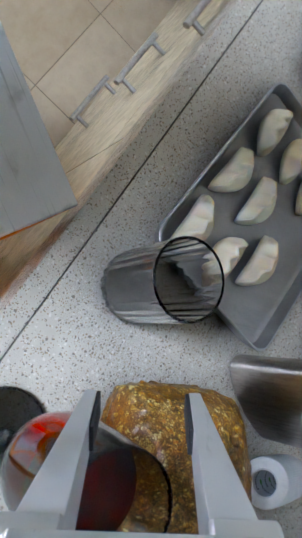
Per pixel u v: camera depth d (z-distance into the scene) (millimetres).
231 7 595
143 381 454
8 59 438
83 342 464
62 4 1411
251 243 570
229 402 484
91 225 478
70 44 1413
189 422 233
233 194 563
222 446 210
